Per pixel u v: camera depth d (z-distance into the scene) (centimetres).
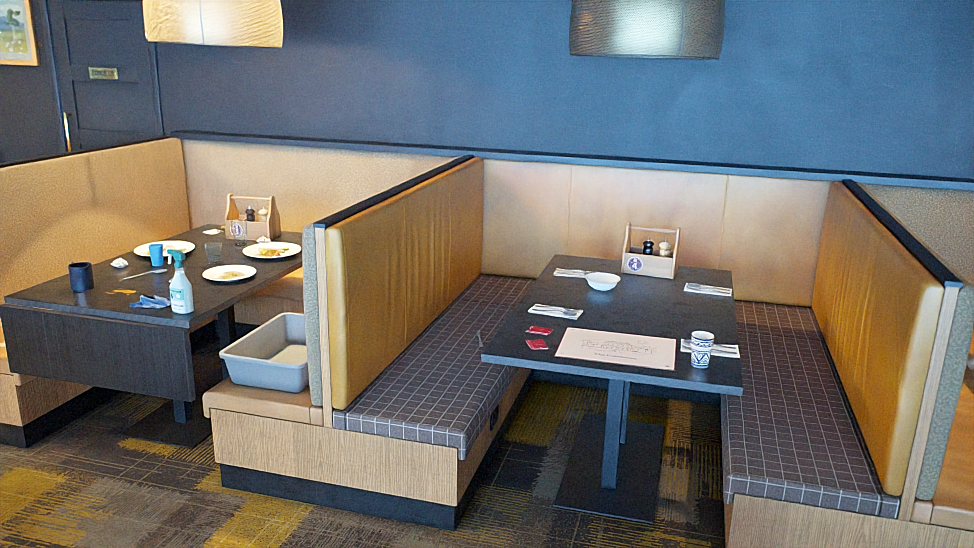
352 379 291.1
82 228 415.9
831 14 384.1
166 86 495.6
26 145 538.2
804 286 413.8
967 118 380.9
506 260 455.0
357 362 293.7
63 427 360.6
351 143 456.8
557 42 423.2
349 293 279.6
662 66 412.2
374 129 465.8
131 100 507.3
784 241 409.7
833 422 290.9
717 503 314.0
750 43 397.7
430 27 439.6
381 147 452.3
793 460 264.1
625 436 356.4
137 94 504.8
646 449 353.0
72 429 359.0
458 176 397.3
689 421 382.0
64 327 307.1
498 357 268.7
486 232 453.1
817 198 399.7
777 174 398.2
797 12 387.9
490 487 321.3
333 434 292.9
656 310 318.7
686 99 413.6
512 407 375.5
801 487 248.9
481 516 301.6
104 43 500.8
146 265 362.3
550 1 418.2
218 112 490.8
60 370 314.1
